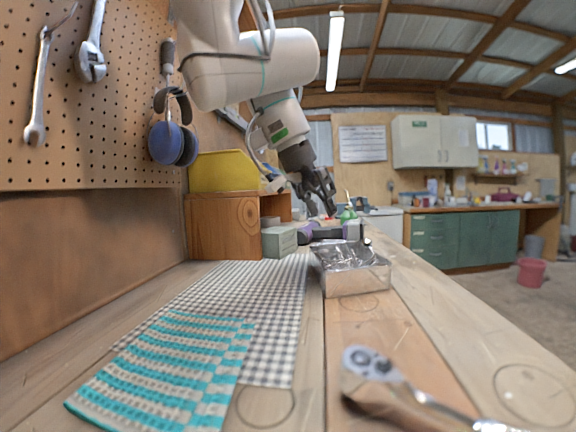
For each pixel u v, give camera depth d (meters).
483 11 1.318
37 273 0.202
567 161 2.325
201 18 0.202
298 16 1.646
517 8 1.073
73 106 0.242
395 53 2.072
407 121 2.296
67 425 0.100
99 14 0.237
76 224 0.273
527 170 2.377
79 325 0.244
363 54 2.140
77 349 0.195
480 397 0.130
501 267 2.084
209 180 0.596
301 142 0.404
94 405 0.121
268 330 0.273
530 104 2.344
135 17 0.331
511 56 1.758
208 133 0.741
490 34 1.473
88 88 0.263
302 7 1.563
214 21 0.206
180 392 0.155
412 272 0.435
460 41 1.758
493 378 0.143
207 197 0.579
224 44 0.223
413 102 2.638
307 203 0.488
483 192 2.519
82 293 0.270
